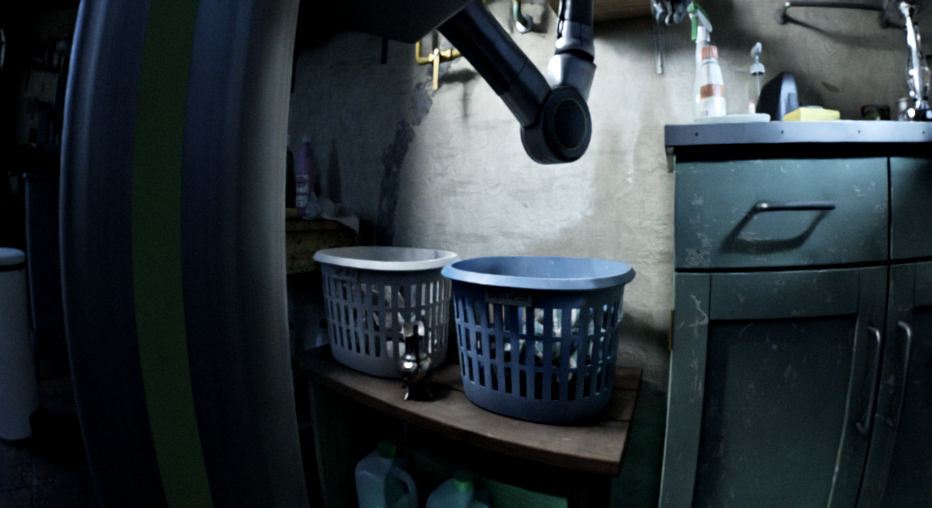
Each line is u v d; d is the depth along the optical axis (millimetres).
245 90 122
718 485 512
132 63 86
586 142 657
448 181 1228
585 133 655
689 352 539
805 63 836
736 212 521
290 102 1597
